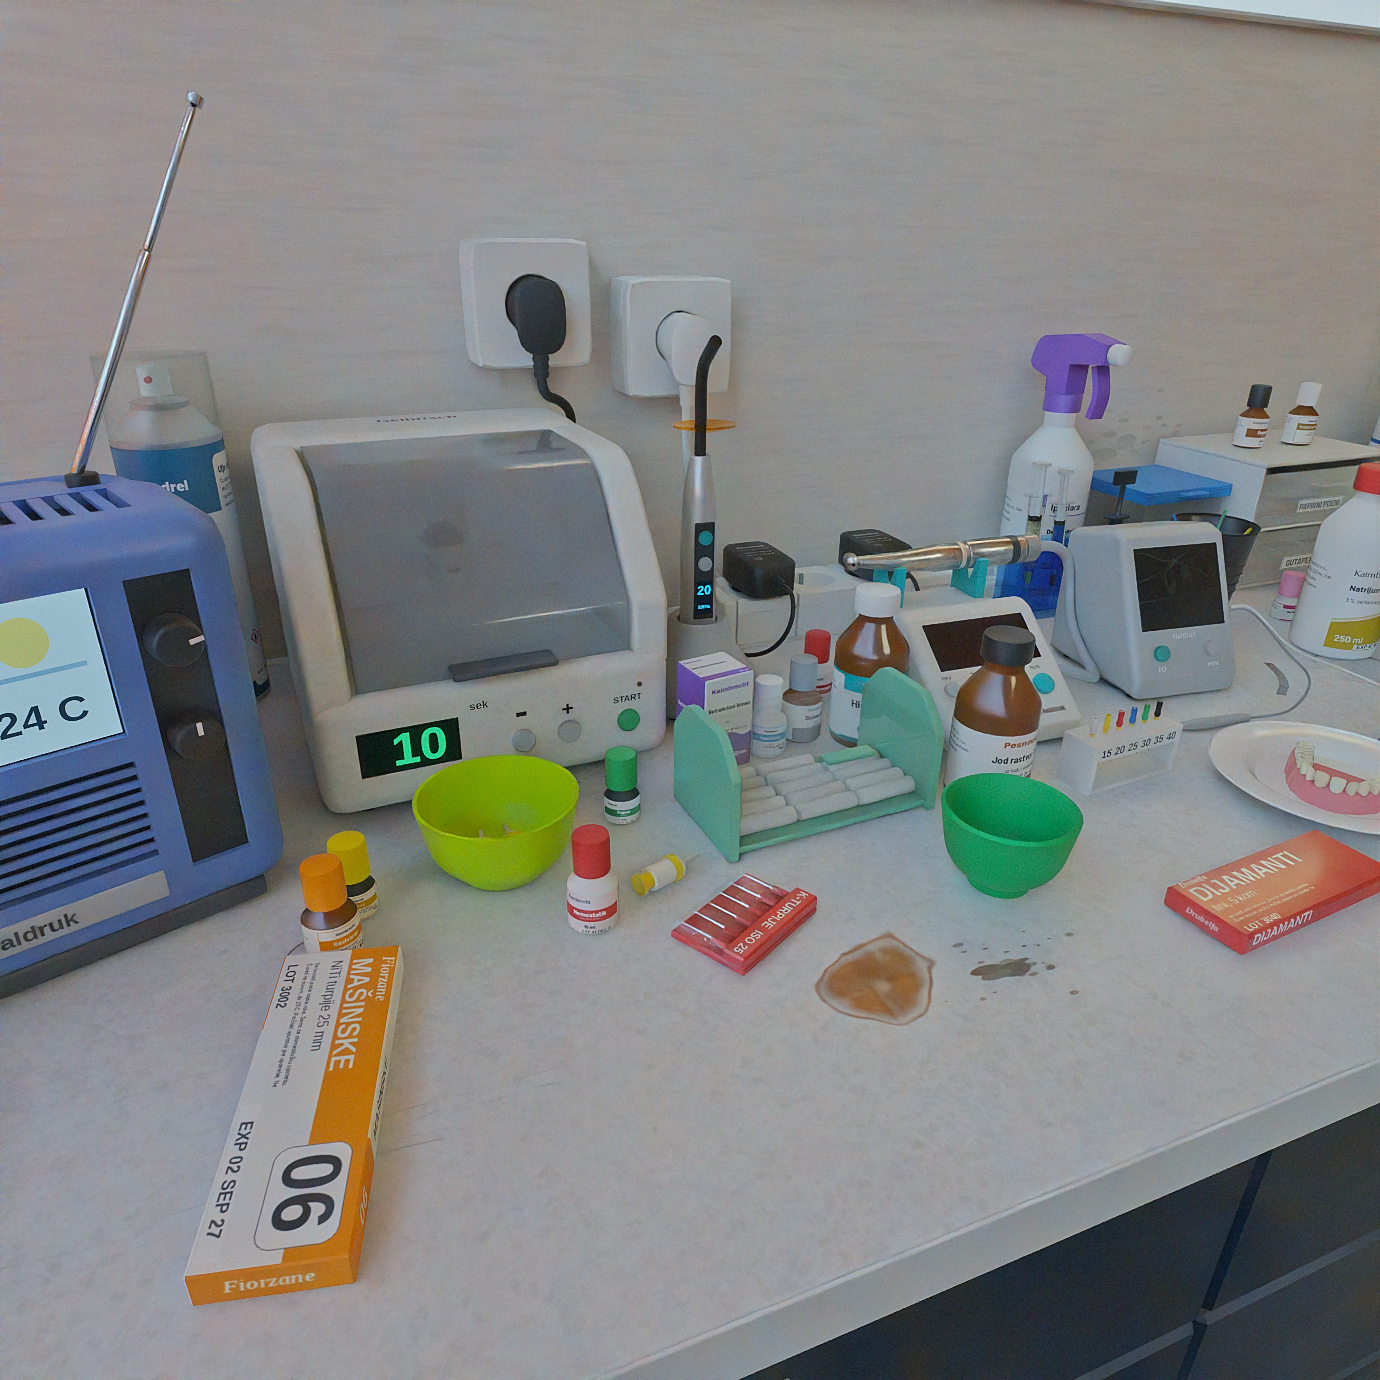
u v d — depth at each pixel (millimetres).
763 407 825
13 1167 351
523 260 669
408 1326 302
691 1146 363
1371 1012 430
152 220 430
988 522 965
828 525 896
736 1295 312
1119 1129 372
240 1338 299
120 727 411
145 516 400
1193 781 610
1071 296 895
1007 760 552
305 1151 342
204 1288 303
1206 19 834
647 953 459
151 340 642
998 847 469
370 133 642
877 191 786
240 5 591
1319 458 906
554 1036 411
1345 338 1046
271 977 441
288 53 609
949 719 628
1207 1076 396
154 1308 306
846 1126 372
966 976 448
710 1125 371
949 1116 377
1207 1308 488
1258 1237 472
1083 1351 449
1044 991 439
